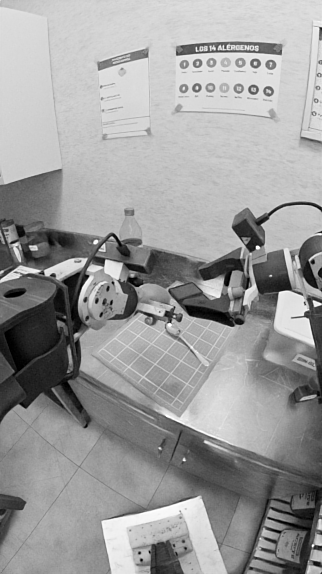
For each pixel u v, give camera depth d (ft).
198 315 1.019
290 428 1.352
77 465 3.485
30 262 3.322
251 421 1.434
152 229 2.675
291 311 1.703
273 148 1.466
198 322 2.213
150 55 1.301
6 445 3.610
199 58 1.182
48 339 0.499
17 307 0.410
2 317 0.373
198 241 2.472
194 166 1.934
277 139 1.397
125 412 2.272
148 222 2.636
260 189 1.766
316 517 1.388
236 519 2.690
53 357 0.508
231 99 1.342
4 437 3.732
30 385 0.460
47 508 2.820
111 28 1.169
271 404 1.519
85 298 0.636
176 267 2.770
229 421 1.451
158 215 2.507
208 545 1.574
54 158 2.453
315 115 1.090
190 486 3.211
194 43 1.094
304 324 1.581
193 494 3.100
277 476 1.589
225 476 2.259
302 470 1.113
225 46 1.020
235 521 2.666
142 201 2.483
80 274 0.622
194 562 1.430
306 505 1.970
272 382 1.667
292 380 1.662
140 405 1.617
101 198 2.724
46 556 2.181
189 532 1.701
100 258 0.904
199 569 1.368
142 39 1.197
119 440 3.893
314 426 1.330
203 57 1.163
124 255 0.857
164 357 1.899
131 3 0.919
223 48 1.040
